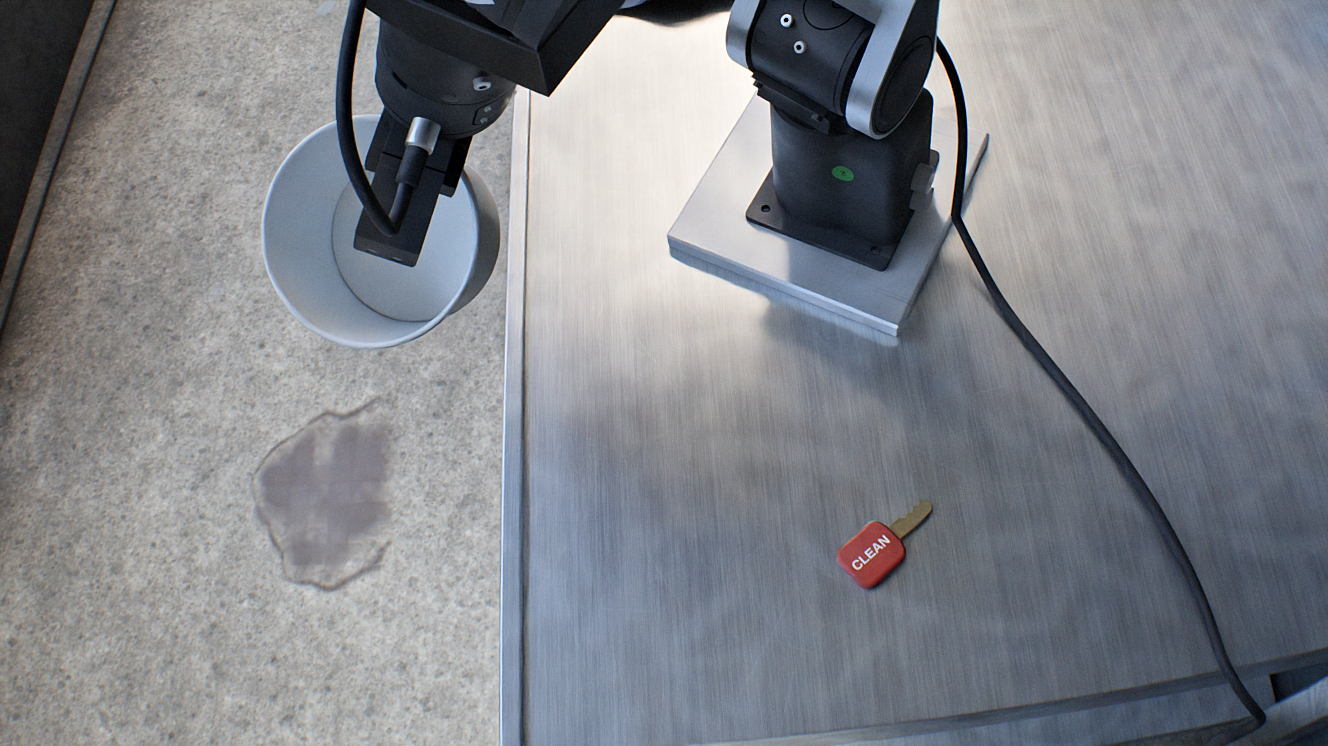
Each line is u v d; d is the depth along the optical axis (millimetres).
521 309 668
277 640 1423
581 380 641
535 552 581
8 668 1410
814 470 594
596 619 556
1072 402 601
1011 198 685
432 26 363
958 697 513
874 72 548
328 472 1571
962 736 1129
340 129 379
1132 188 680
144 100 2062
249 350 1708
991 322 636
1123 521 556
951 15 780
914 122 608
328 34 2113
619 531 584
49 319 1776
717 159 710
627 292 673
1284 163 677
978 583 547
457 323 1705
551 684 537
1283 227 650
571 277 683
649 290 672
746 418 617
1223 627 515
